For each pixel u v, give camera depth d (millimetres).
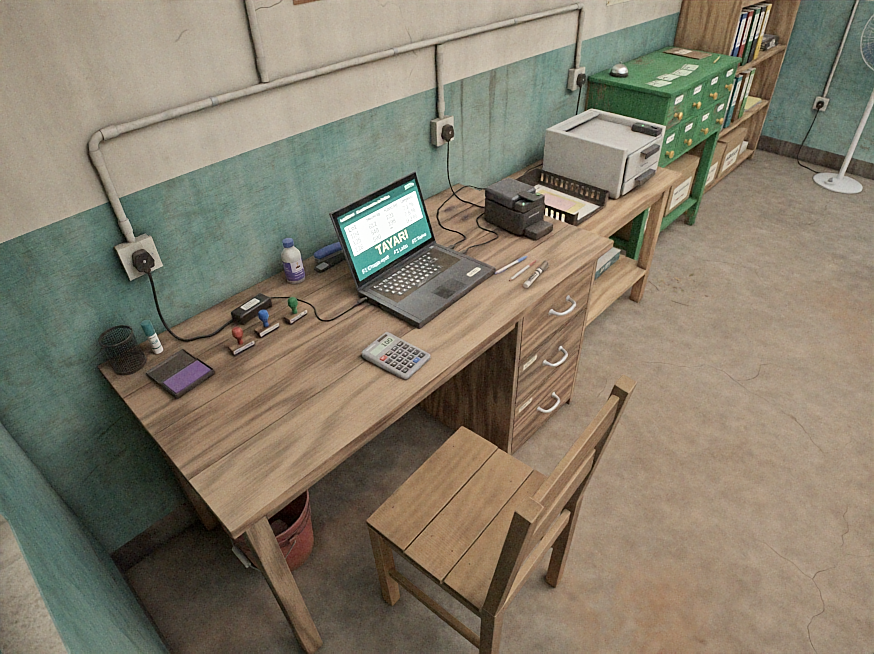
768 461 1972
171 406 1250
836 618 1525
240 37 1282
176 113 1230
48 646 601
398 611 1610
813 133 3946
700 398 2229
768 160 4100
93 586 1024
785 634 1502
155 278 1390
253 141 1428
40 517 968
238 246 1533
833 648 1462
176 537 1816
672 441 2064
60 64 1040
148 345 1424
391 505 1385
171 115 1225
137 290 1367
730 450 2019
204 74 1259
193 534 1824
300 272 1606
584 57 2399
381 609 1616
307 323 1474
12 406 1250
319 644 1521
